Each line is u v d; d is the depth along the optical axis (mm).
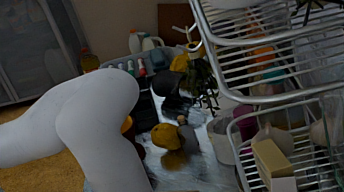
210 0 466
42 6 3214
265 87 1075
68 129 788
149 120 1273
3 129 891
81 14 3789
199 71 567
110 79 857
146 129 1284
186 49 503
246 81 1254
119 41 3880
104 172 839
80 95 814
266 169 542
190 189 1040
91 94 814
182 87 1408
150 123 1308
